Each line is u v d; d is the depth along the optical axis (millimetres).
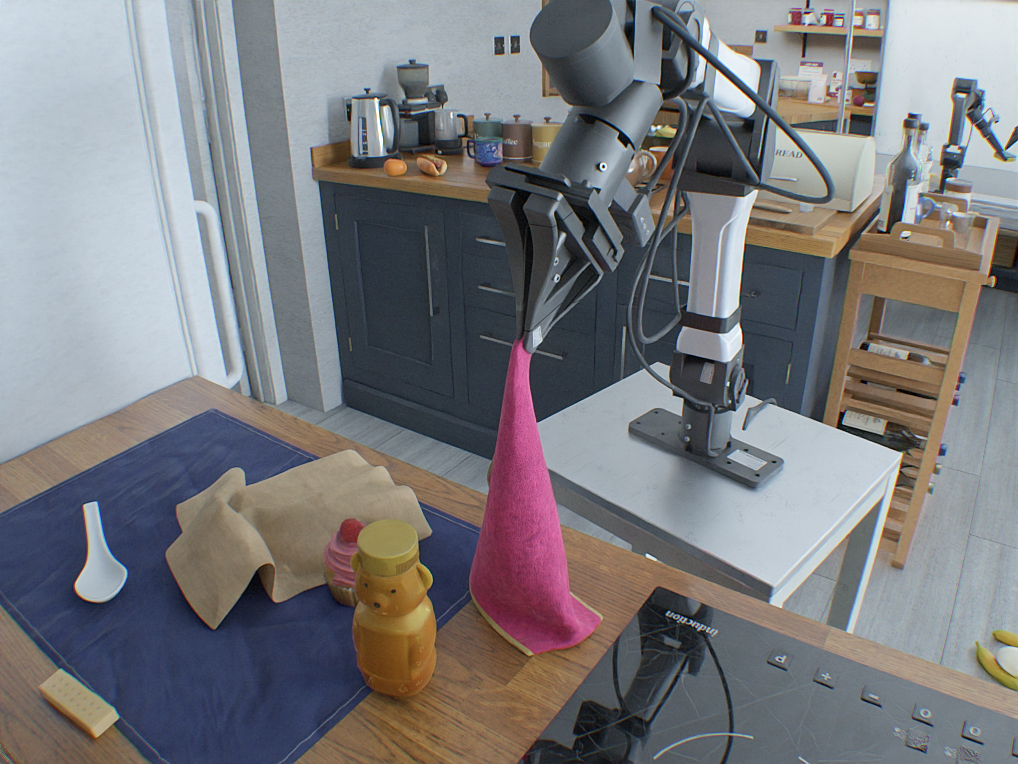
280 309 2771
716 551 775
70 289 897
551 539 590
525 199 501
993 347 3252
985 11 3193
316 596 658
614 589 661
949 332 3415
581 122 524
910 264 1662
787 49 4637
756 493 866
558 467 928
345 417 2817
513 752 511
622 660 581
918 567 1965
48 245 860
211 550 639
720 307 821
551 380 2276
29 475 836
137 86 915
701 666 571
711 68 612
